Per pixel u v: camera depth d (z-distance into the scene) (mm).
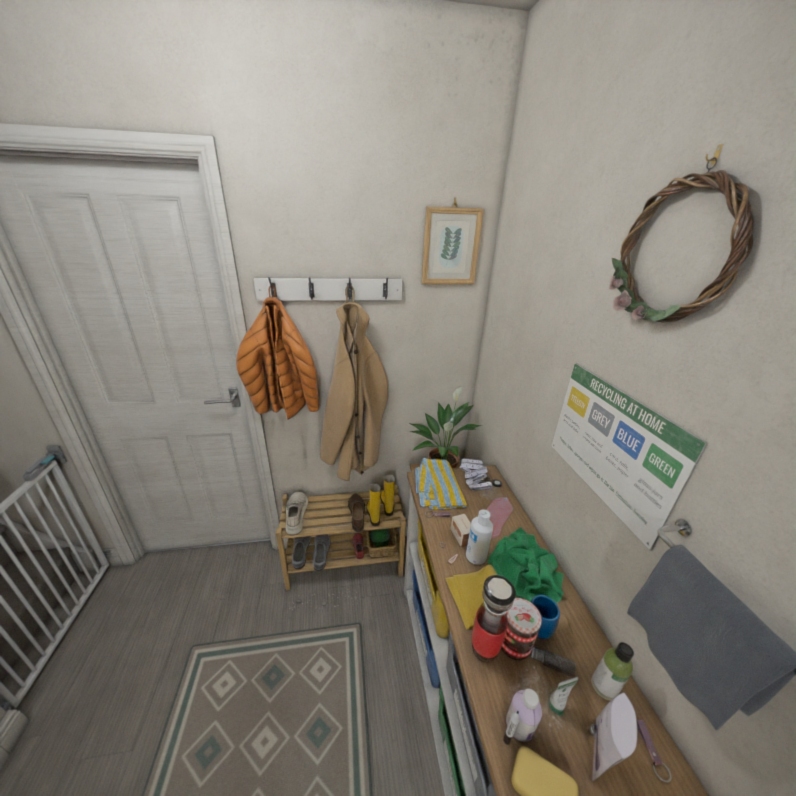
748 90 584
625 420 864
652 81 756
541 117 1158
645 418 807
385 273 1523
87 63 1100
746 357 604
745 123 590
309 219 1387
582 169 979
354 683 1544
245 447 1888
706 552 687
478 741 1054
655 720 804
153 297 1496
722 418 647
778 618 576
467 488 1484
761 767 610
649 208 749
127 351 1576
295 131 1255
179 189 1333
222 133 1227
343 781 1275
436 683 1457
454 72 1245
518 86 1290
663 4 723
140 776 1276
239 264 1423
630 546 872
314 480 1978
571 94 1010
